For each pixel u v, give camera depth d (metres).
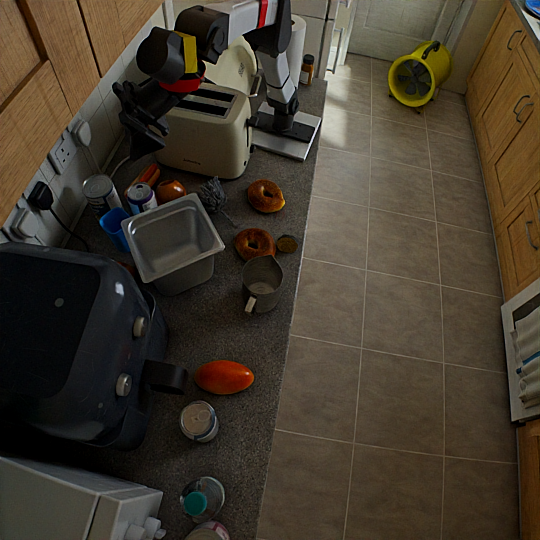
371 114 2.620
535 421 1.400
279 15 0.675
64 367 0.437
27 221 0.683
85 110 0.855
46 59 0.305
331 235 2.062
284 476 1.460
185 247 0.887
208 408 0.611
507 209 1.934
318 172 2.289
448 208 2.229
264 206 0.944
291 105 0.983
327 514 1.396
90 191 0.827
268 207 0.945
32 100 0.298
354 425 1.577
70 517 0.388
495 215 2.167
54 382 0.427
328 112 2.590
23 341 0.448
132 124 0.565
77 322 0.467
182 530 0.609
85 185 0.836
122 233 0.804
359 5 2.666
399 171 2.350
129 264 0.863
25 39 0.278
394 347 1.766
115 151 1.038
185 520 0.618
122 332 0.507
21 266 0.500
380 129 2.544
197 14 0.531
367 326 1.811
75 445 0.663
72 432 0.442
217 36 0.540
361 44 2.943
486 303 1.917
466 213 2.222
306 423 1.571
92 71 0.379
